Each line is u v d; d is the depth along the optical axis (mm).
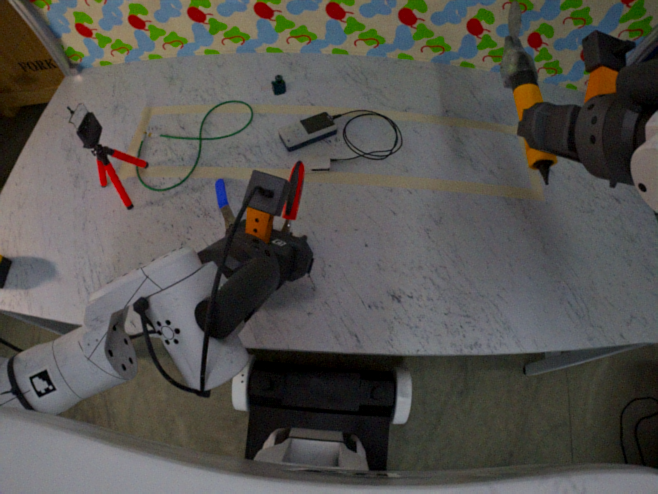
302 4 795
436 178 768
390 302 653
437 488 56
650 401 1253
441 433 1239
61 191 740
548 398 1282
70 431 59
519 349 616
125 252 680
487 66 923
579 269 685
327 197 741
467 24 808
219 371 299
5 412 63
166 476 53
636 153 207
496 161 794
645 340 616
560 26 755
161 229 703
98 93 880
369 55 935
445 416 1266
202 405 1264
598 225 733
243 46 916
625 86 226
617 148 248
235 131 811
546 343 620
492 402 1285
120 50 892
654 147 188
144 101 858
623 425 1214
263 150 788
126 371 298
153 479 52
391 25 840
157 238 695
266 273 336
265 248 405
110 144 798
